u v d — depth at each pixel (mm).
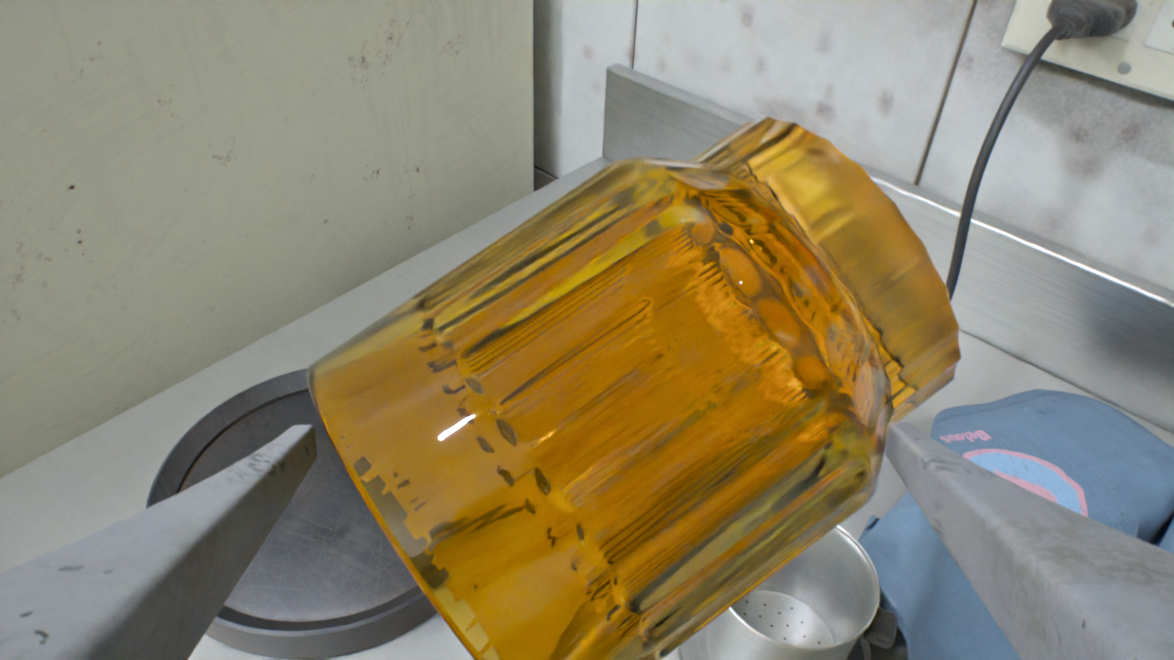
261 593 426
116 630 93
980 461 469
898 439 151
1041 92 520
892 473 514
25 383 538
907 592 410
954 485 128
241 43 539
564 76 783
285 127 590
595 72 756
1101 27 423
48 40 460
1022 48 482
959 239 435
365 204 674
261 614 419
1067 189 536
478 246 670
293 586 430
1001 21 516
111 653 92
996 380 576
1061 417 495
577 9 736
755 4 621
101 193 518
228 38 532
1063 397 519
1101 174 519
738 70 656
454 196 743
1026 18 474
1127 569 101
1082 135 516
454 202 746
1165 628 88
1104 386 563
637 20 698
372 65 619
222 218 587
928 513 137
